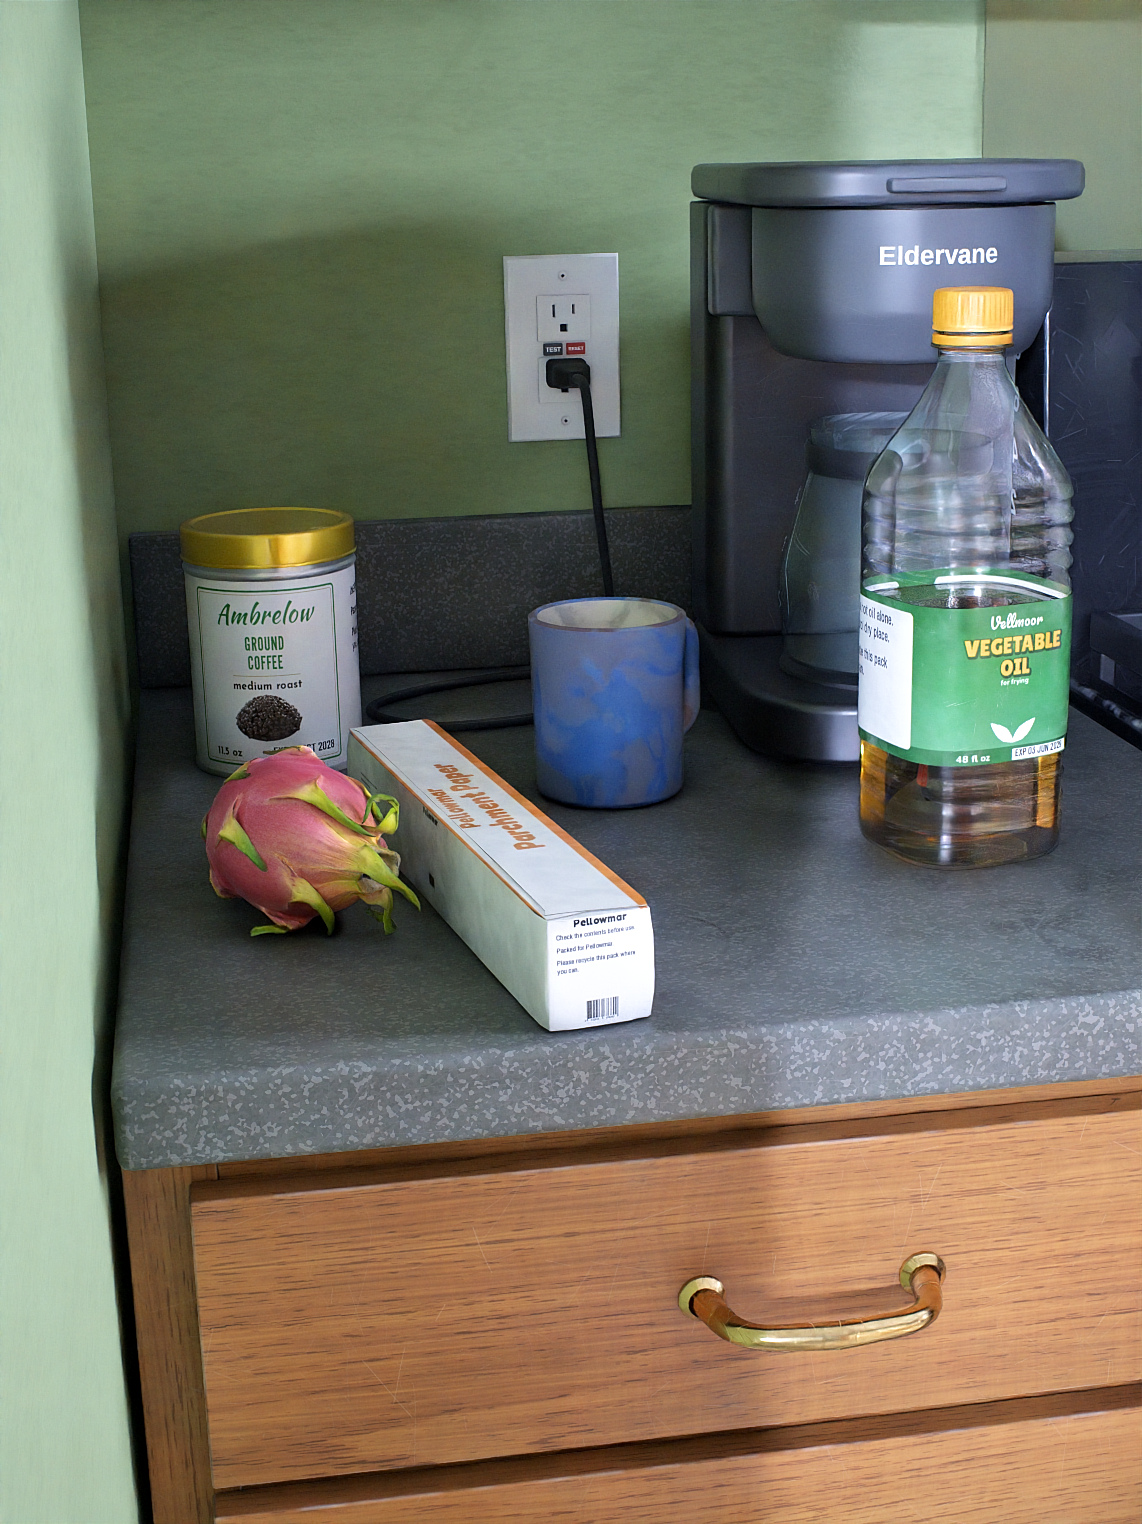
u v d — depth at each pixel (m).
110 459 1.351
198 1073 0.818
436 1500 0.909
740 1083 0.852
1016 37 1.393
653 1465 0.924
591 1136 0.897
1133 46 1.407
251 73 1.323
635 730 1.109
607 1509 0.924
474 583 1.411
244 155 1.335
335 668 1.192
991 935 0.939
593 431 1.313
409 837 1.010
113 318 1.348
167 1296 0.885
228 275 1.353
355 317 1.373
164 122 1.322
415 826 0.997
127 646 1.405
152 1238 0.876
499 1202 0.876
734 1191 0.893
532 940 0.848
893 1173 0.903
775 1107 0.858
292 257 1.357
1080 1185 0.920
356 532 1.389
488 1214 0.877
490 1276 0.884
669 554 1.427
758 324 1.268
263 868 0.934
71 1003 0.749
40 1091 0.614
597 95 1.361
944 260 1.107
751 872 1.026
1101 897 0.982
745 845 1.065
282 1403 0.884
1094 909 0.967
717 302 1.245
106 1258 0.833
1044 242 1.140
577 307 1.381
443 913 0.968
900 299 1.113
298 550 1.159
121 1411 0.854
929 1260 0.913
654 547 1.424
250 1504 0.902
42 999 0.640
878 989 0.883
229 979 0.909
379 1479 0.918
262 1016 0.870
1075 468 1.347
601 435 1.407
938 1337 0.929
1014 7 1.387
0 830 0.555
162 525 1.388
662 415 1.423
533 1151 0.891
